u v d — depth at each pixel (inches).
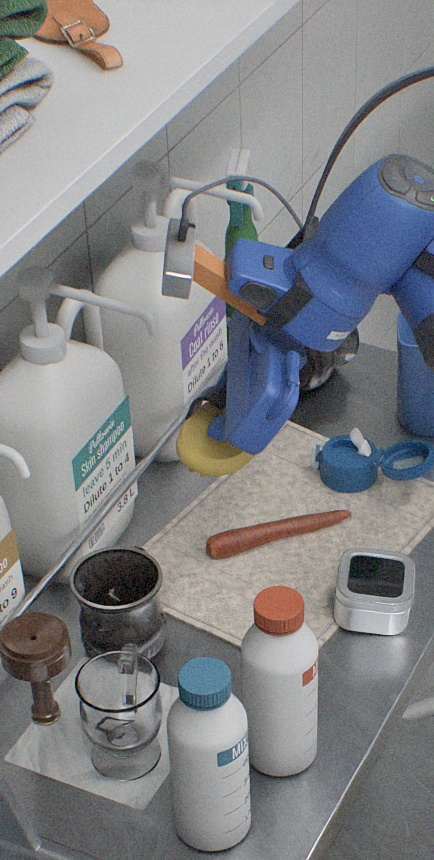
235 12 55.15
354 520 73.35
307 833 60.71
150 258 70.82
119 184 74.76
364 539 72.43
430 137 115.23
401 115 108.12
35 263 69.89
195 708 55.21
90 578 66.28
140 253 70.95
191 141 80.33
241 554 71.58
